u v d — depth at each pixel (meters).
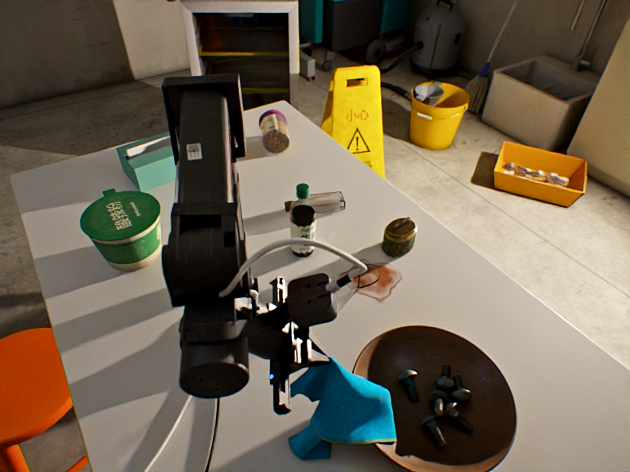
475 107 2.963
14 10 2.669
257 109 1.436
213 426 0.692
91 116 2.862
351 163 1.223
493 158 2.597
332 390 0.588
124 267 0.907
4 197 2.253
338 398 0.594
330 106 2.161
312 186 1.144
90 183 1.135
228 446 0.671
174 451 0.664
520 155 2.507
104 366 0.763
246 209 1.072
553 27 2.822
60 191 1.109
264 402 0.721
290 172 1.187
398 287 0.903
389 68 3.330
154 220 0.875
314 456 0.660
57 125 2.772
